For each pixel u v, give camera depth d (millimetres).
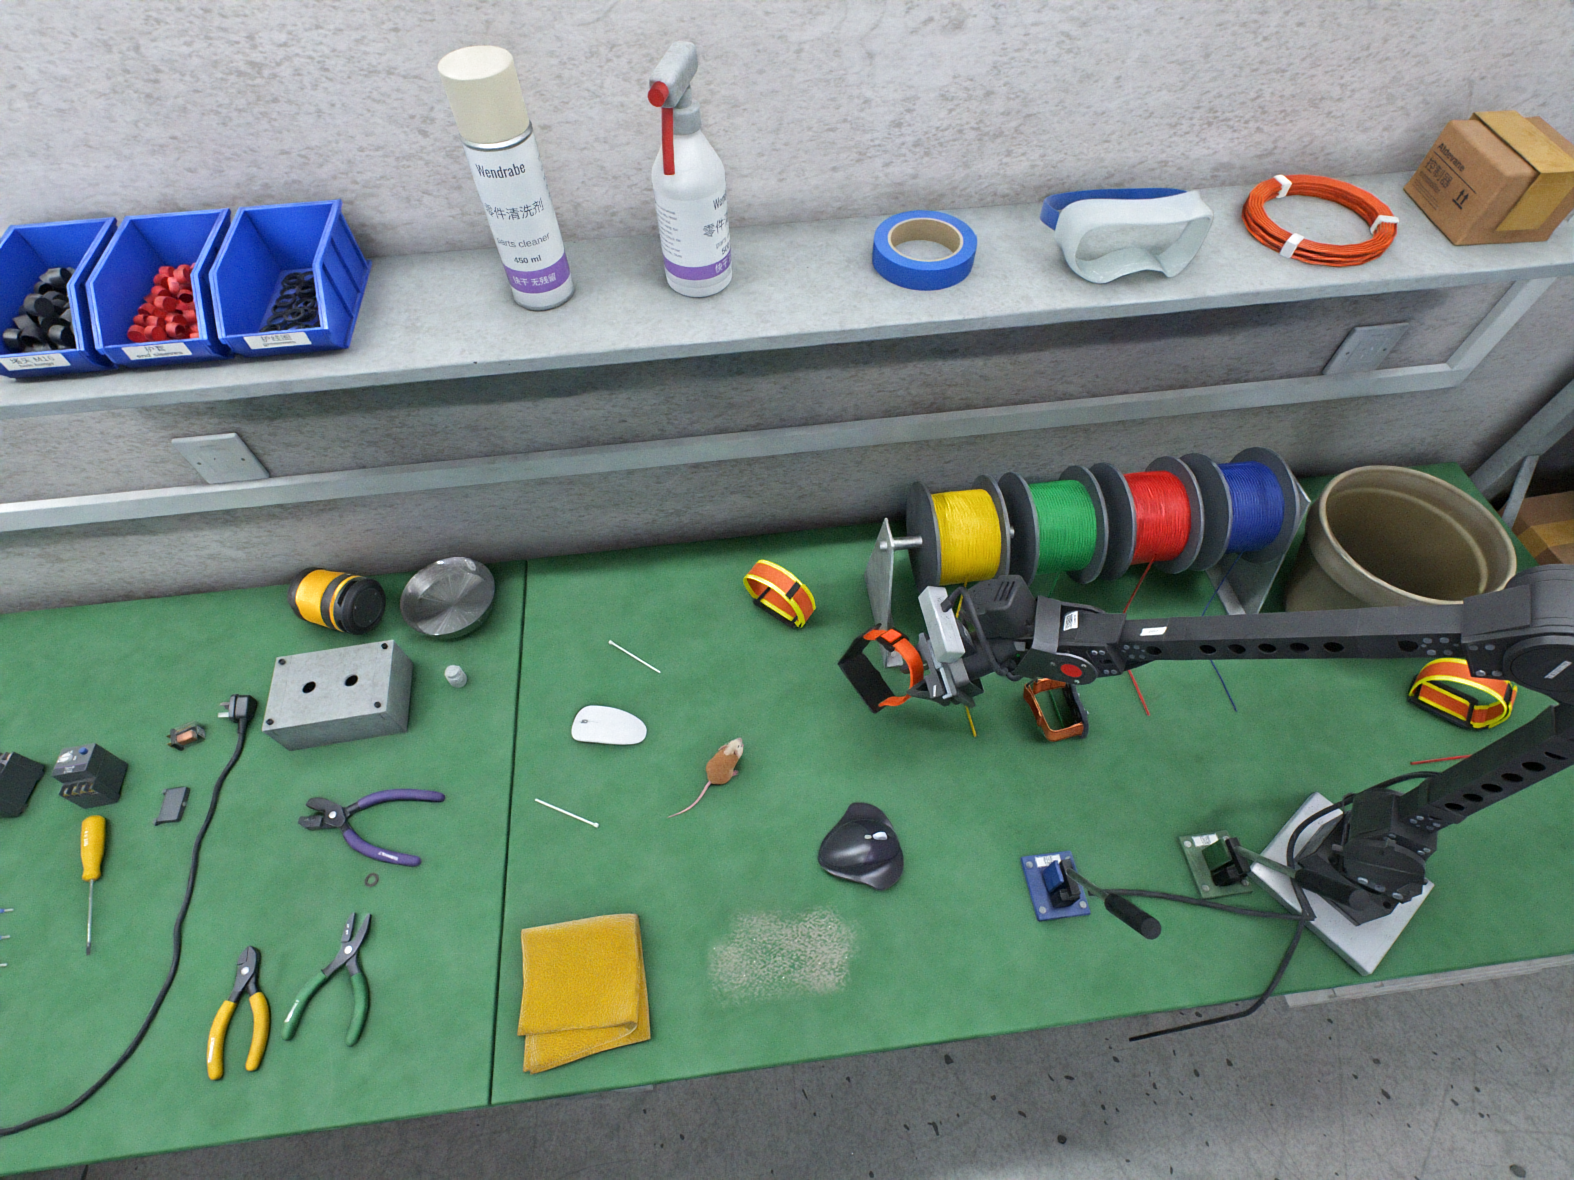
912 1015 965
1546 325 1218
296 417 1076
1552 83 899
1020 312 830
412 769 1149
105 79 730
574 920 1006
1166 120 881
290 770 1151
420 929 1028
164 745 1176
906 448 1274
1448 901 1028
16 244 811
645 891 1050
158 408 1037
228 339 769
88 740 1182
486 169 716
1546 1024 1646
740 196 894
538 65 762
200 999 986
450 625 1271
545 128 810
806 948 1007
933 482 1352
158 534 1231
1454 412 1365
